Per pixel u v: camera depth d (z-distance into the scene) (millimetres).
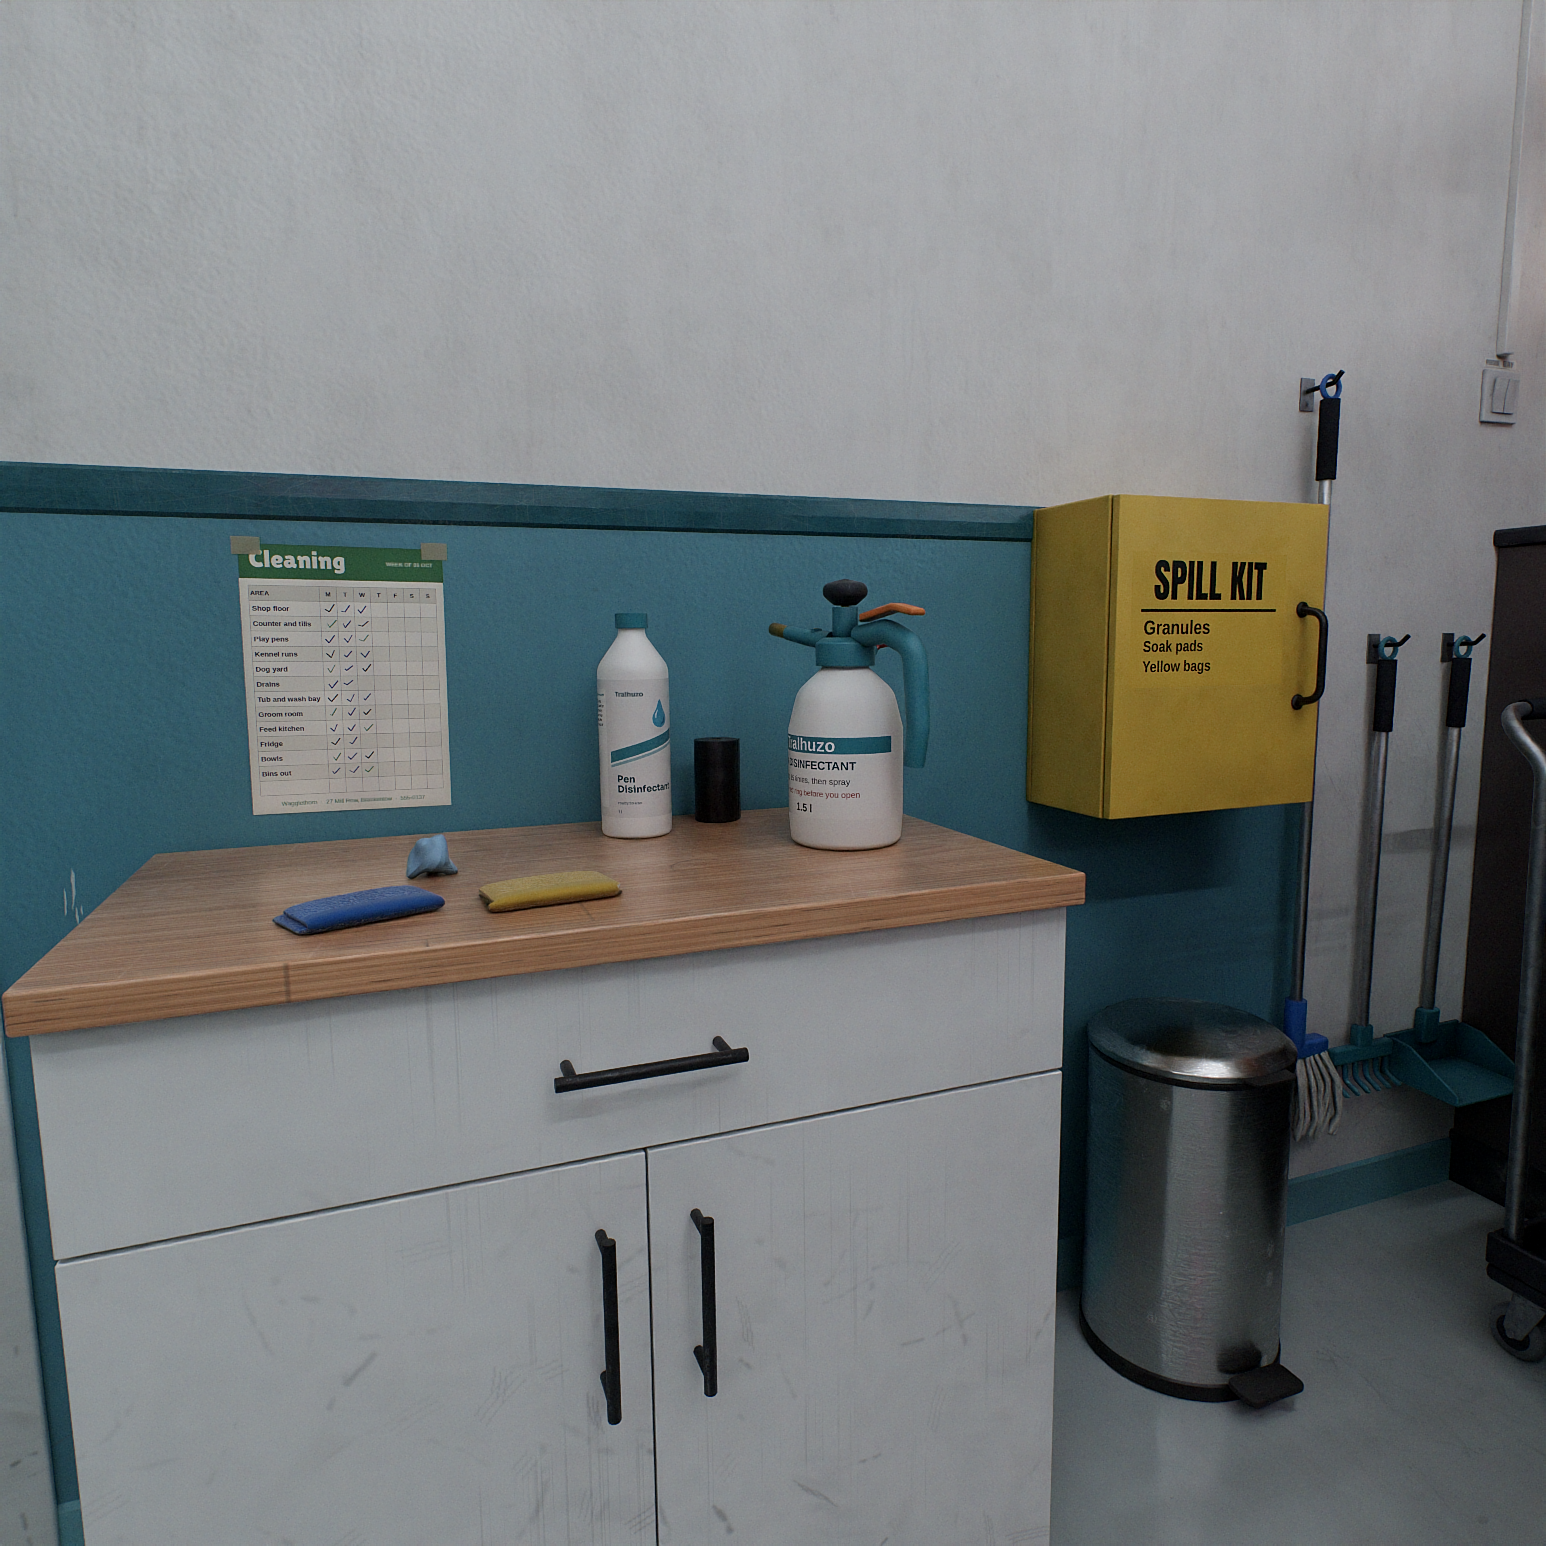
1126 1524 1197
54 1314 1115
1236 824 1653
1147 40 1425
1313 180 1558
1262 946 1705
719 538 1285
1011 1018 968
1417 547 1728
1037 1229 1009
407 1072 771
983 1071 963
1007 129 1363
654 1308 868
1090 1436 1329
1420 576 1738
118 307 1031
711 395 1260
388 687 1163
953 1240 974
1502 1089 1765
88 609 1051
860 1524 973
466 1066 786
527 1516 848
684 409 1250
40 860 1062
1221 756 1383
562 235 1176
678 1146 859
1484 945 1859
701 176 1225
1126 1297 1422
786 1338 919
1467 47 1639
